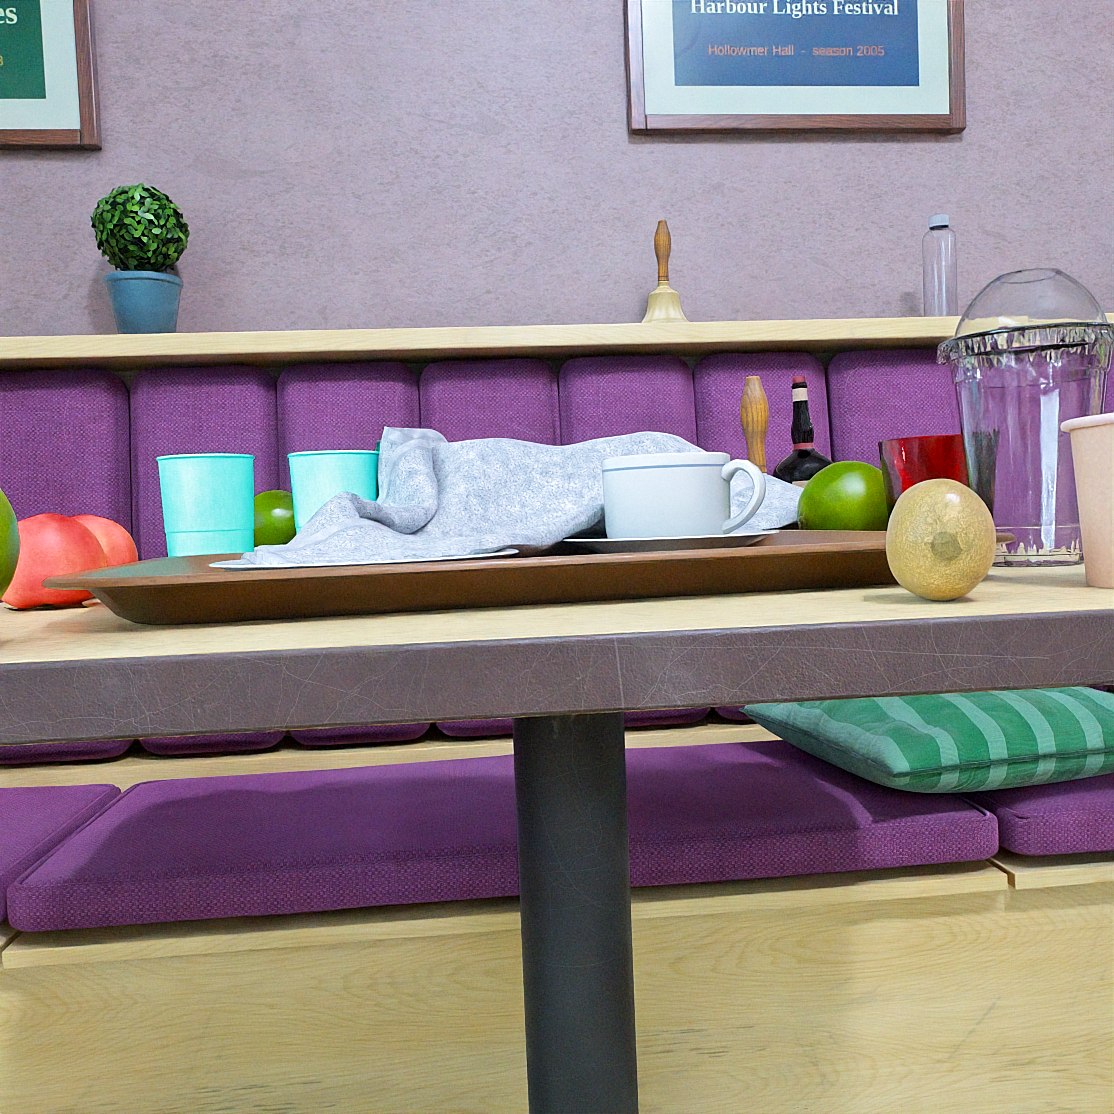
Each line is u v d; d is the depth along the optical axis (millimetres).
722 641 341
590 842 659
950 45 1638
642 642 339
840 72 1631
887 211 1663
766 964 1089
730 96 1616
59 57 1514
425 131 1585
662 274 1511
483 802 1177
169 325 1448
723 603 428
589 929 661
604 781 663
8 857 1073
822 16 1625
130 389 1454
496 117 1595
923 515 384
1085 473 432
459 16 1583
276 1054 1041
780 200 1645
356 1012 1048
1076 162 1692
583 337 1451
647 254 1627
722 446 1507
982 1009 1115
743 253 1643
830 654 344
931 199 1670
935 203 1671
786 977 1092
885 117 1630
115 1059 1026
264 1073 1041
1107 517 422
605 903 665
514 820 1098
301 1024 1043
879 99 1640
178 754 1461
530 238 1608
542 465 813
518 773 678
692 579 463
